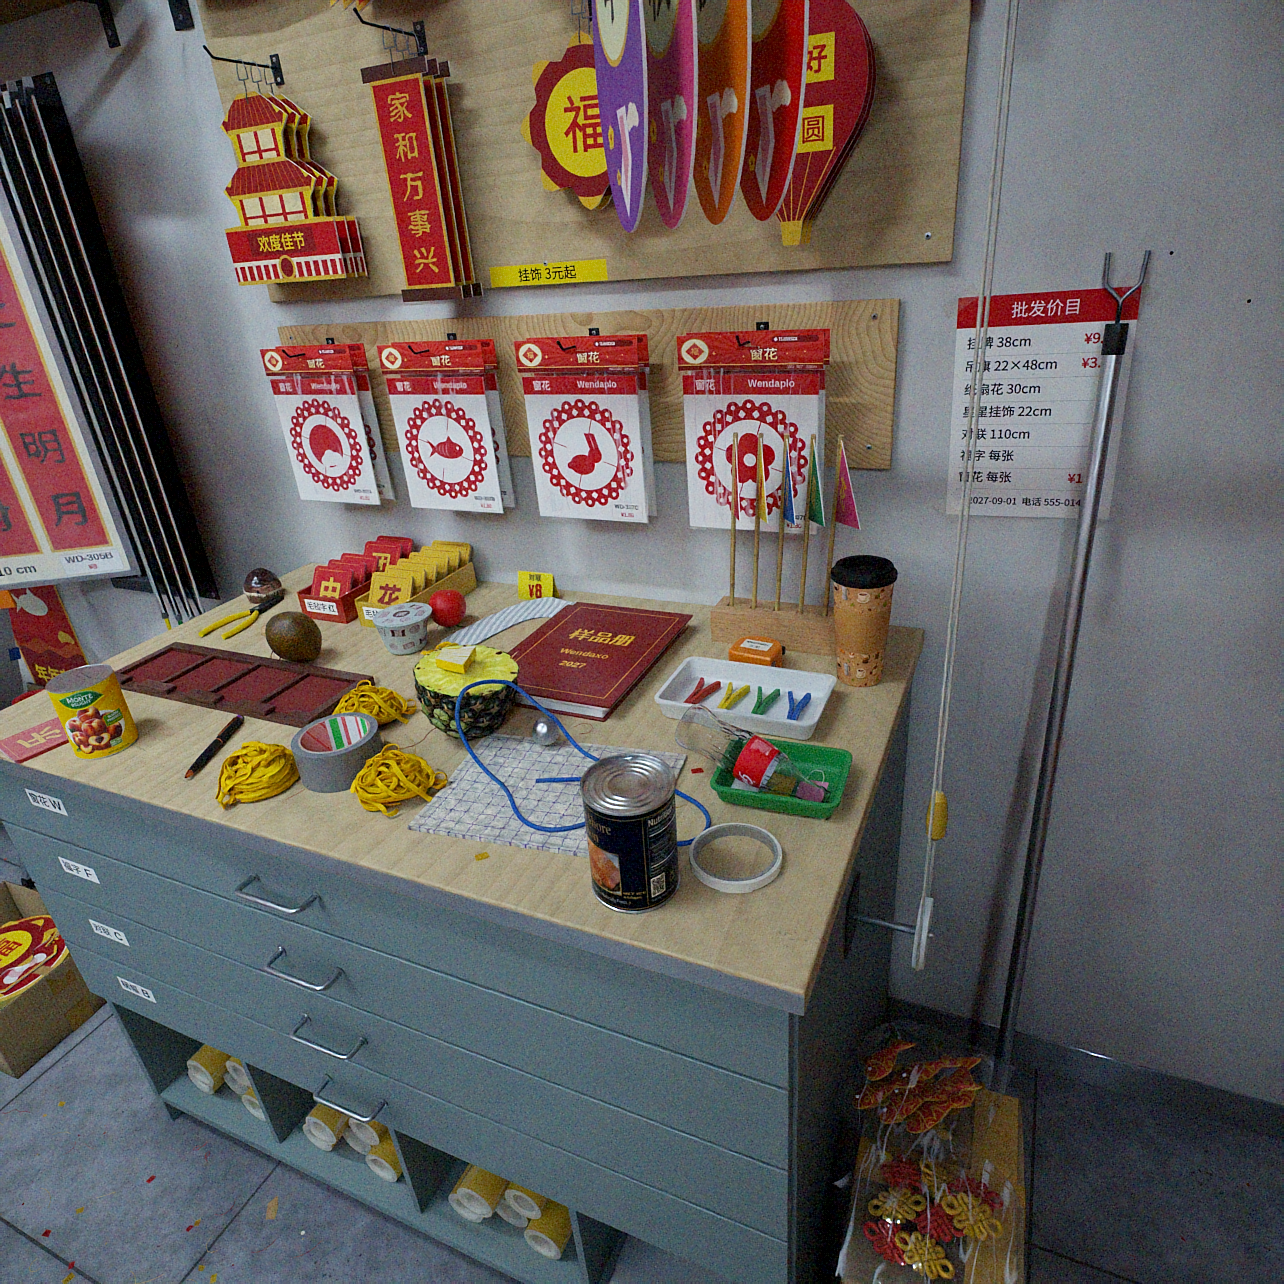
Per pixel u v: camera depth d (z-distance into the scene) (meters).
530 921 0.771
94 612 2.145
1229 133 0.865
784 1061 0.731
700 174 0.698
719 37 0.613
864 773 0.922
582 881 0.800
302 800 0.955
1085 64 0.889
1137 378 0.993
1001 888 1.378
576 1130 0.926
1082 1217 1.281
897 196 1.002
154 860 1.068
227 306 1.523
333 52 1.216
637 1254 1.187
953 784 1.331
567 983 0.813
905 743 1.297
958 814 1.351
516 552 1.493
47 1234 1.370
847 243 1.047
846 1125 1.190
